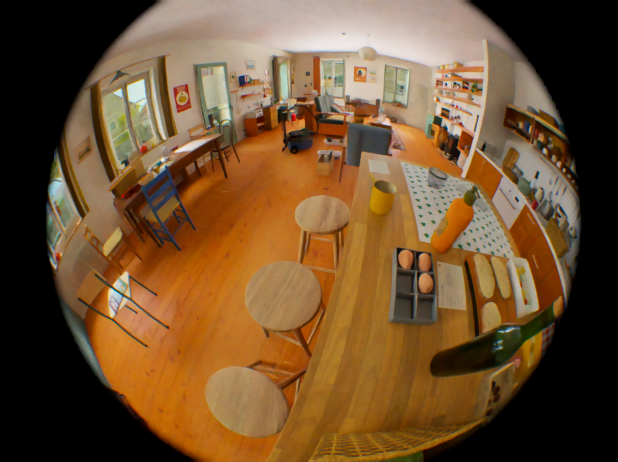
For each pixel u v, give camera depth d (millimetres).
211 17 874
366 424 142
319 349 283
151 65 984
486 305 251
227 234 1725
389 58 4372
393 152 3356
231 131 2577
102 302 742
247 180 2529
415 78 4584
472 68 1445
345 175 2547
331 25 2080
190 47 1468
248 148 3639
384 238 492
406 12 864
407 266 380
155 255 1460
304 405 189
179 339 864
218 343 922
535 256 536
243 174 2685
